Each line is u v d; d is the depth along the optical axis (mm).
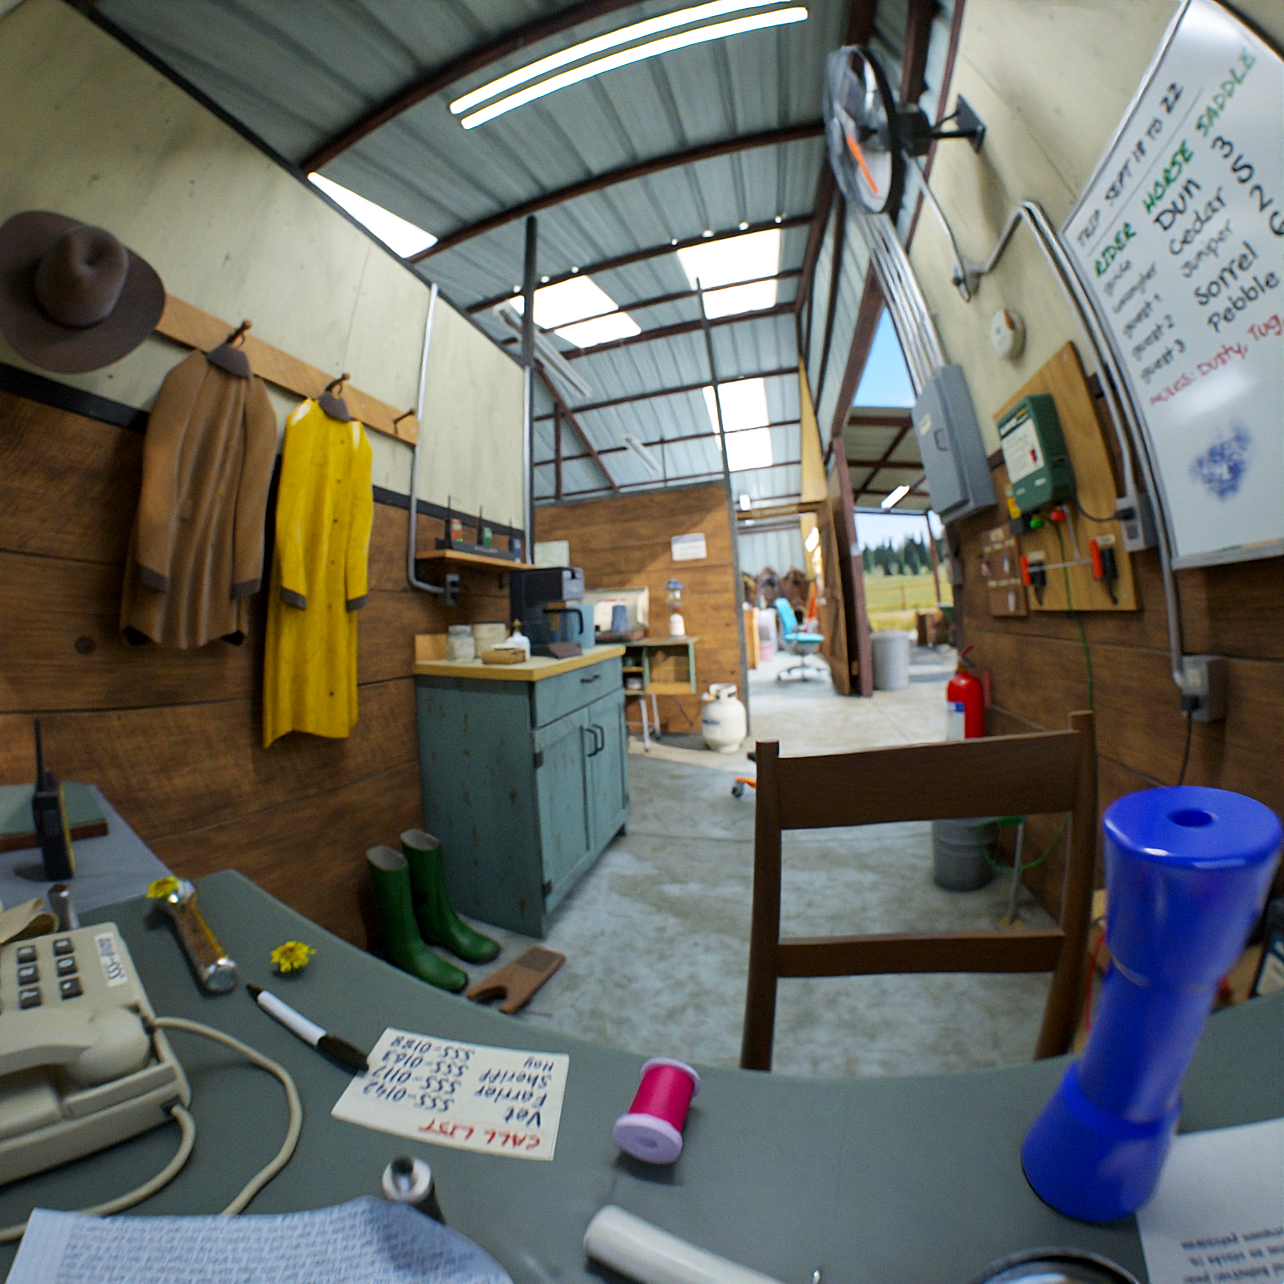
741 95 1767
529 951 991
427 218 2549
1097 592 734
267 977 212
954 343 1371
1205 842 62
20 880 208
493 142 1983
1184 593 482
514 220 2824
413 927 922
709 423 7639
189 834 638
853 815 384
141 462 692
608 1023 737
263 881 750
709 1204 79
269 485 994
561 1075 167
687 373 6681
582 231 3165
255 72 1091
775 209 2994
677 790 2294
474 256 3212
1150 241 420
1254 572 329
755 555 10581
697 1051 630
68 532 545
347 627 1078
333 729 971
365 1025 190
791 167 2432
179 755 673
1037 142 609
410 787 1270
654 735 3480
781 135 2039
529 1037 199
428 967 857
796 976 336
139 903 241
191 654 751
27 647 449
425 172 2085
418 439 1530
